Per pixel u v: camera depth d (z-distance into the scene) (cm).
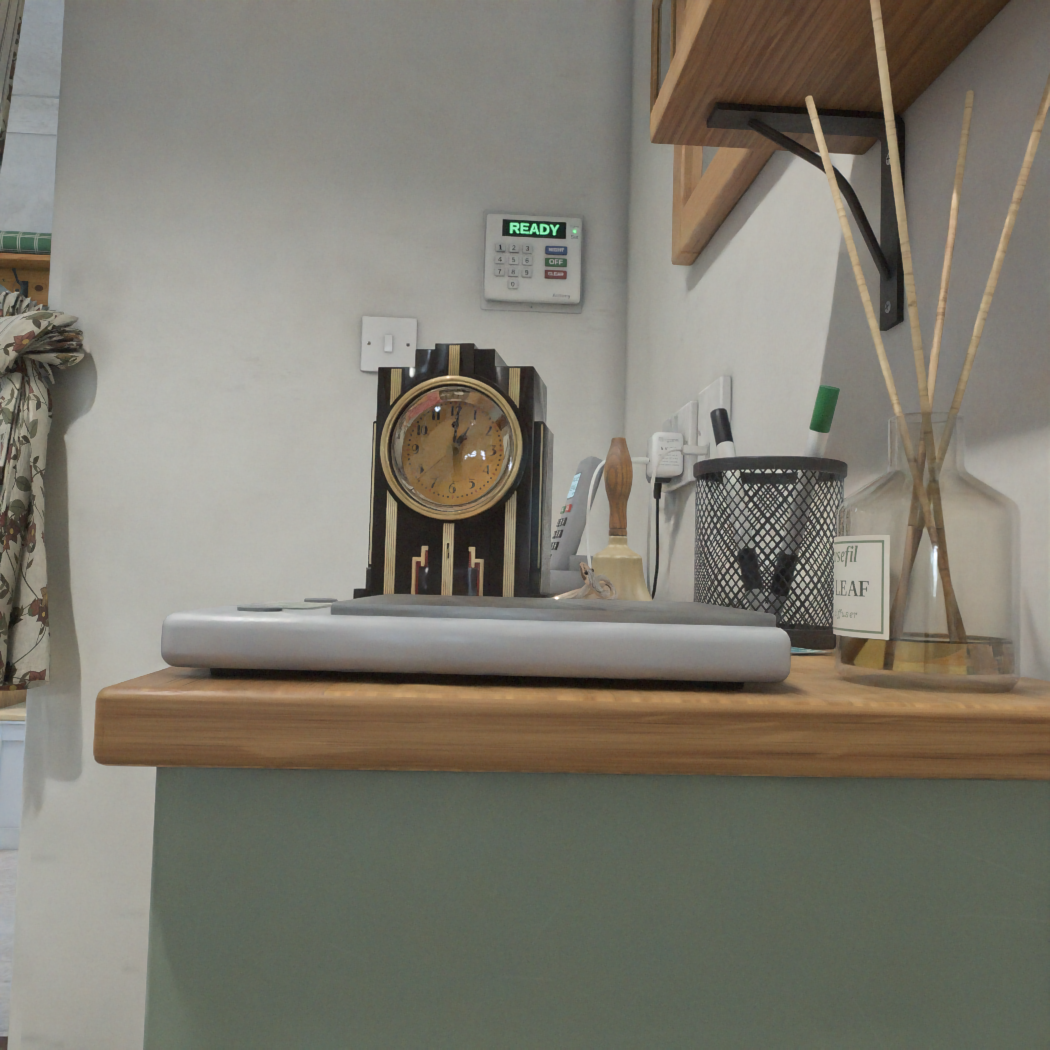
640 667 28.4
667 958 27.7
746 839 28.0
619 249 151.3
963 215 47.0
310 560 145.9
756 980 27.8
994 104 44.5
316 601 39.1
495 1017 27.3
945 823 28.4
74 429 144.7
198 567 144.8
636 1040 27.5
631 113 151.3
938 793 28.4
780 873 28.0
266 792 27.2
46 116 323.4
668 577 112.9
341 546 146.3
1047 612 39.2
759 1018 27.8
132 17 148.4
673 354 114.0
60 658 142.9
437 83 150.9
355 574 146.2
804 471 49.6
